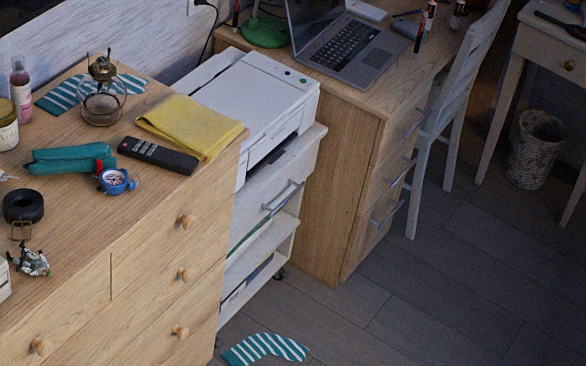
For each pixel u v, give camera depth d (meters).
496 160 3.347
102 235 1.743
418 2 2.725
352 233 2.676
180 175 1.865
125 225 1.763
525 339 2.752
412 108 2.499
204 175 1.929
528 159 3.134
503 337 2.757
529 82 3.205
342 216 2.662
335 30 2.562
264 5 2.662
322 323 2.783
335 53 2.480
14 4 1.732
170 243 1.964
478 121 3.488
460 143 3.406
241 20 2.599
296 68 2.442
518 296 2.876
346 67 2.436
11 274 1.669
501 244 3.038
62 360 1.831
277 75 2.366
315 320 2.791
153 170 1.873
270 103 2.282
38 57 2.026
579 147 3.275
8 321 1.594
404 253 2.995
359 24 2.592
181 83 2.332
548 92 3.239
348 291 2.875
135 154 1.881
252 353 2.693
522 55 2.777
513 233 3.077
